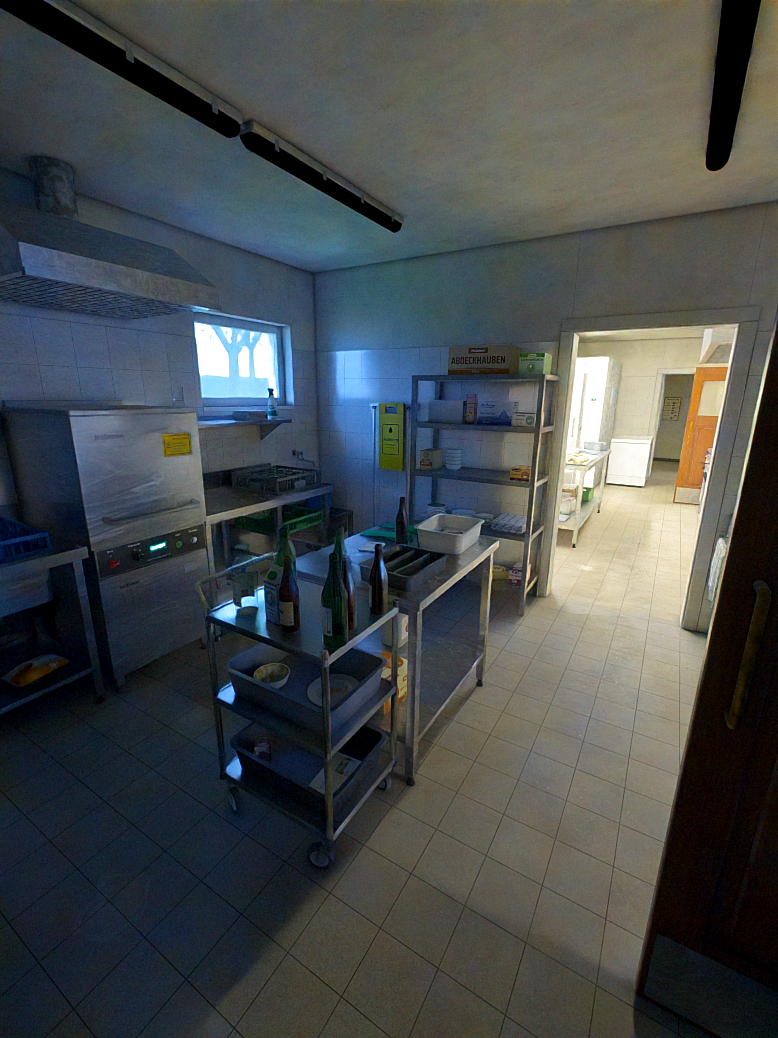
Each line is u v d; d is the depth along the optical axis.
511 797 1.918
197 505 2.645
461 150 2.121
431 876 1.600
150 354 3.117
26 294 2.209
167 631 2.696
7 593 2.110
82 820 1.793
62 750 2.141
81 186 2.540
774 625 0.933
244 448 3.917
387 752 1.911
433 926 1.449
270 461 4.194
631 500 7.440
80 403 2.753
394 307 3.977
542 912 1.492
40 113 1.874
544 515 3.642
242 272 3.656
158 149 2.143
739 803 1.050
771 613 0.931
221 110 1.775
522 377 3.108
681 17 1.365
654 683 2.692
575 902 1.523
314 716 1.510
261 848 1.691
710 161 2.032
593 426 7.969
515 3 1.323
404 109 1.821
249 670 1.822
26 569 2.053
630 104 1.773
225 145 2.101
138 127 1.966
